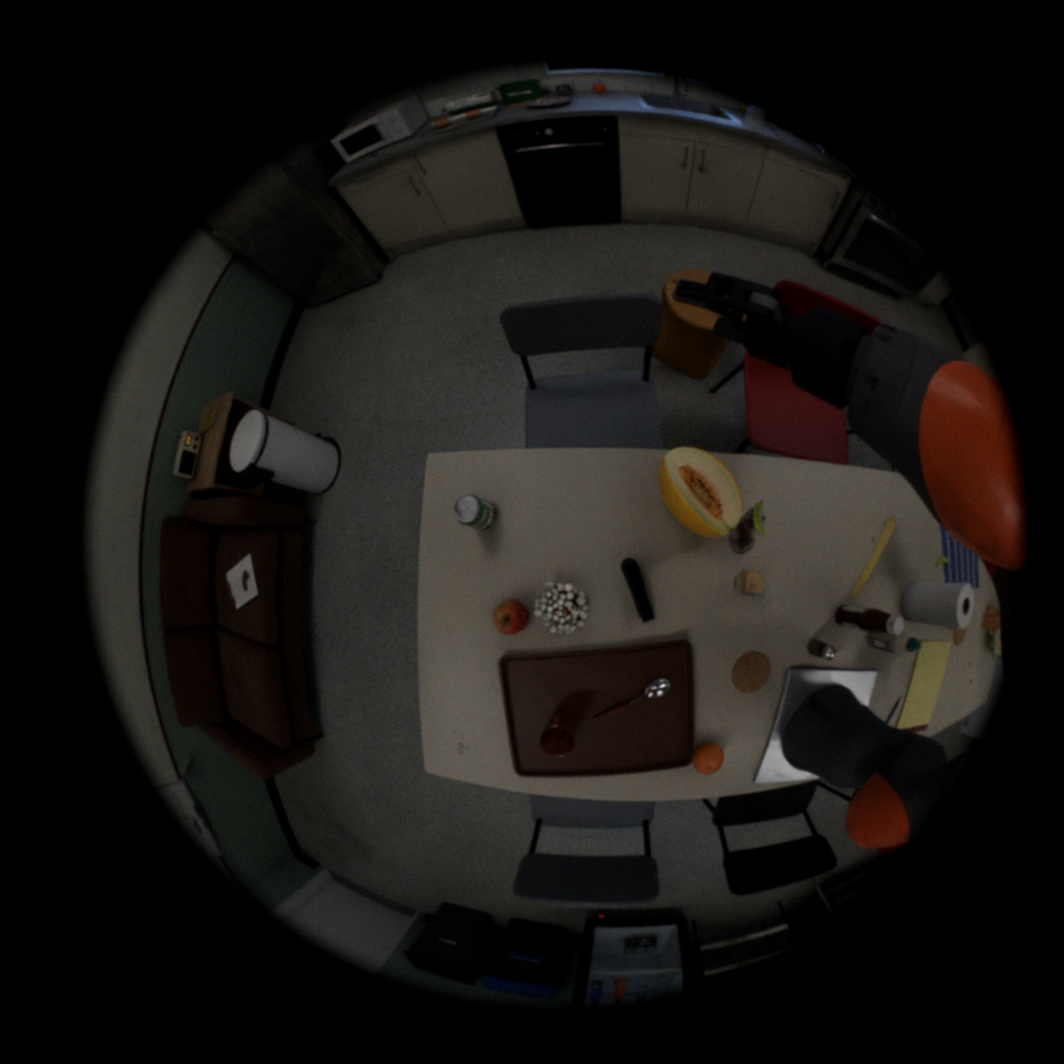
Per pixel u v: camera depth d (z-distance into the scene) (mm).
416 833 1496
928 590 521
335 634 1655
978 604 538
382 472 1683
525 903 1360
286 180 711
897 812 206
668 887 1259
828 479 688
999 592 110
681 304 1125
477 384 1644
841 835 1099
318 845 1593
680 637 717
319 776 1619
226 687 1285
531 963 922
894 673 605
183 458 1155
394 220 1462
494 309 1678
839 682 627
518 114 799
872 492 663
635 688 717
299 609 1538
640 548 746
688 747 681
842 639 650
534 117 802
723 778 664
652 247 1584
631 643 731
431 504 824
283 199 840
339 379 1804
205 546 1271
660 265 1566
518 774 719
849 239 1007
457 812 1476
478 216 1544
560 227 1685
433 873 1457
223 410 1261
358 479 1704
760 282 1473
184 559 1136
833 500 682
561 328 847
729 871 646
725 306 205
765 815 867
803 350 189
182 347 1012
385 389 1732
